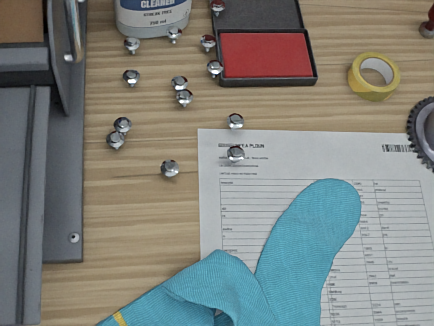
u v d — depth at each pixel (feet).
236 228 1.676
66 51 1.724
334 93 1.960
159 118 1.827
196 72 1.931
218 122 1.846
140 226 1.644
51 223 1.575
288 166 1.798
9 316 1.205
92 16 1.997
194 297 1.423
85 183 1.688
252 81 1.893
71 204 1.609
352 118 1.918
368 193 1.786
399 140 1.898
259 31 2.002
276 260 1.633
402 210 1.771
